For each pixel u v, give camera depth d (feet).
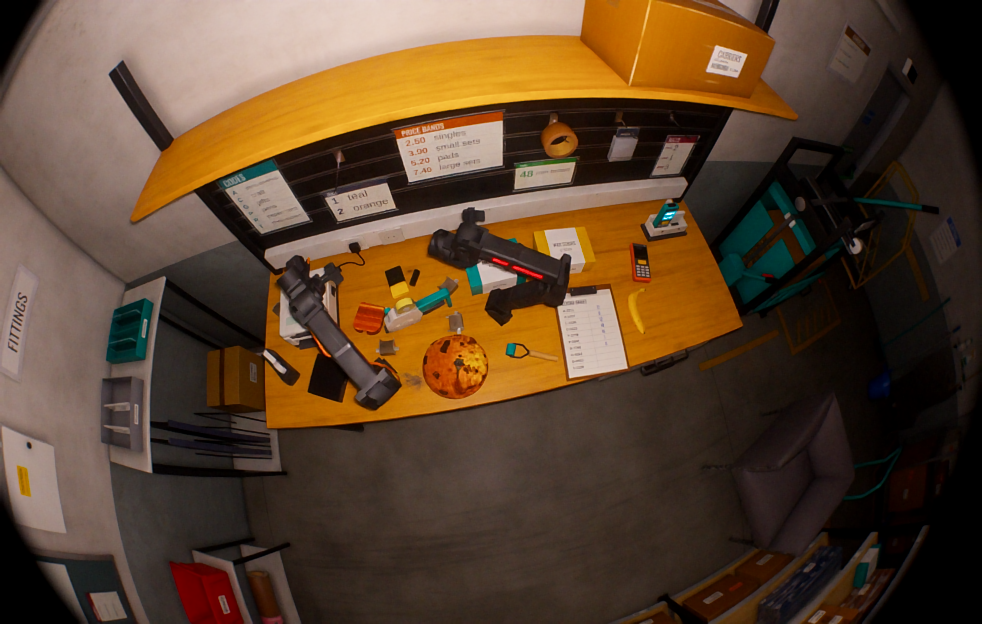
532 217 4.369
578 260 3.780
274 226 3.392
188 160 1.761
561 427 5.890
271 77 2.010
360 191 3.289
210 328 5.519
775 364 5.930
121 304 3.301
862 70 1.643
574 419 5.939
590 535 4.880
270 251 3.740
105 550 1.157
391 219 3.825
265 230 3.404
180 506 3.295
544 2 1.925
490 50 1.998
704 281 3.851
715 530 4.471
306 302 2.184
